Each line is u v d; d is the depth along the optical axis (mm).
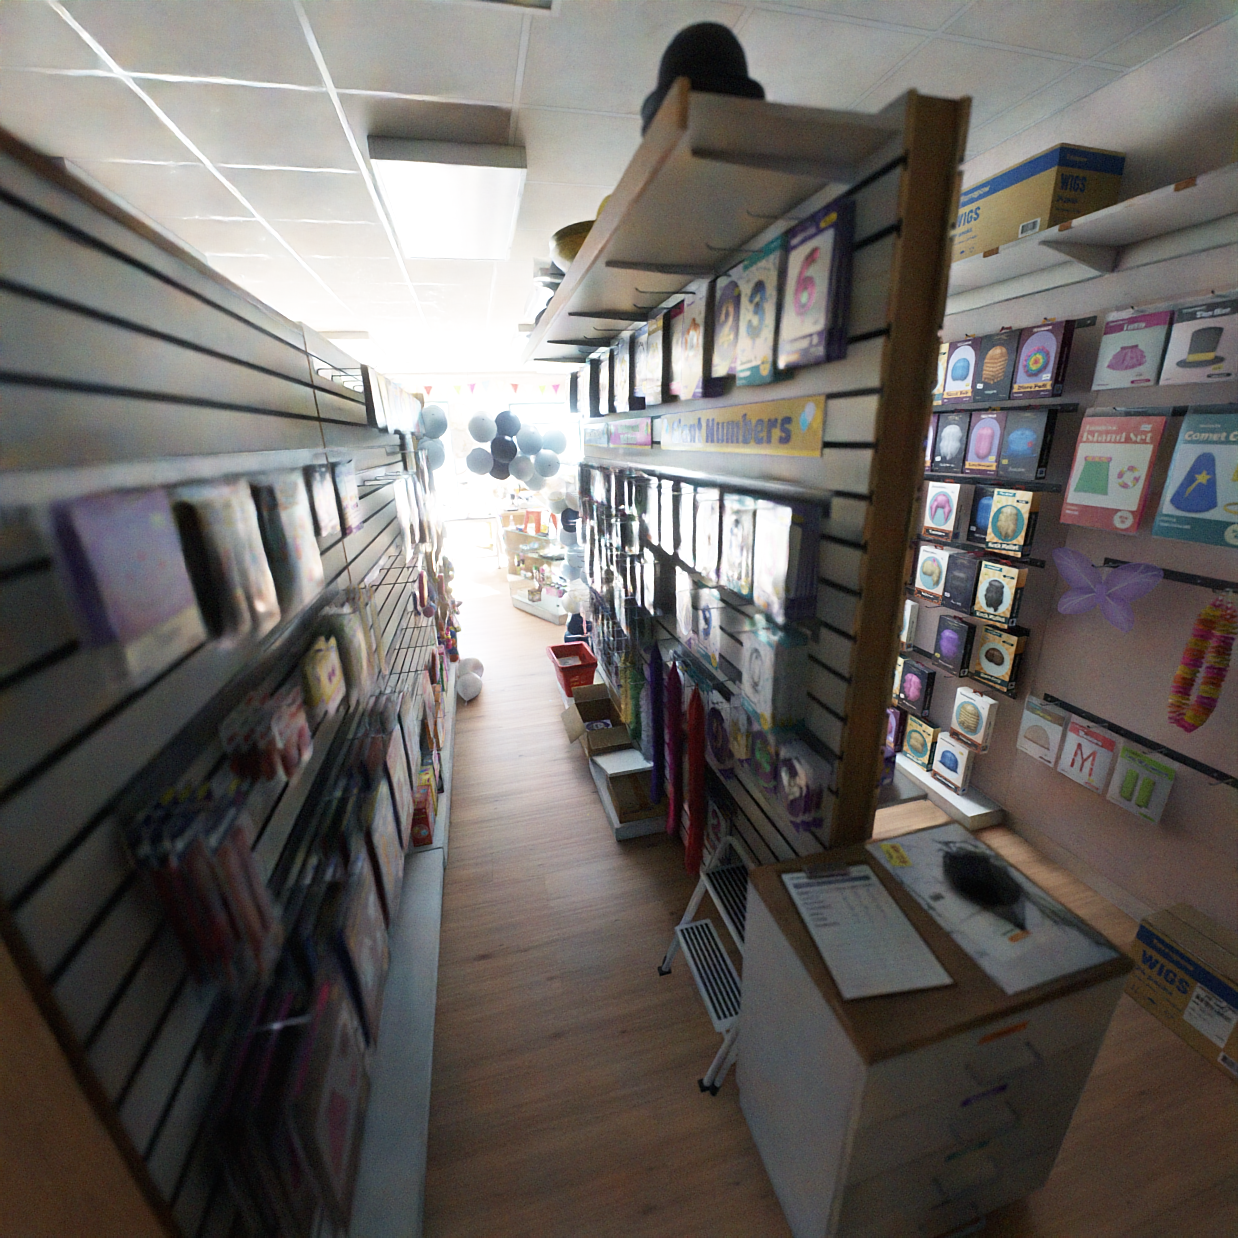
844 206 977
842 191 1044
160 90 1692
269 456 1313
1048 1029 1014
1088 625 2095
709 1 1439
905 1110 974
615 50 1618
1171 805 1883
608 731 3170
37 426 614
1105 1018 1060
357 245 3143
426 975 1817
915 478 1095
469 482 9697
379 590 2476
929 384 1036
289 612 1340
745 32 1559
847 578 1166
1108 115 1839
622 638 2934
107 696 681
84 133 1894
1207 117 1593
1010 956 1030
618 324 2401
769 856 1677
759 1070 1343
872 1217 1076
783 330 1178
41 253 644
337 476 1632
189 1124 732
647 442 2379
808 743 1385
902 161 913
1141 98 1743
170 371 911
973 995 969
